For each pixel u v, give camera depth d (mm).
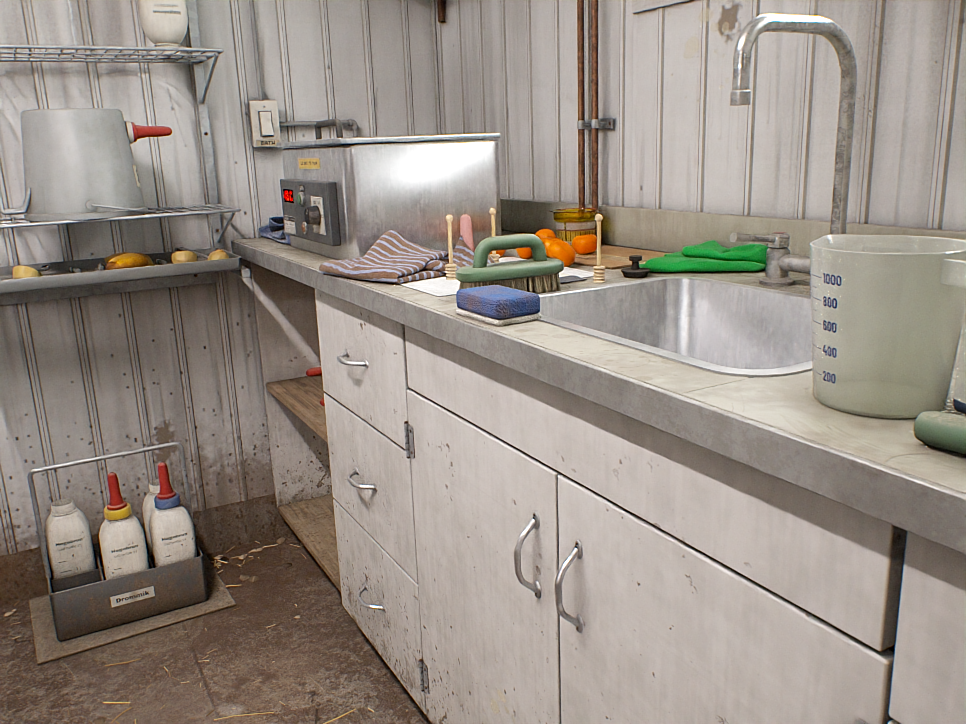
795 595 705
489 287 1151
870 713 653
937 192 1188
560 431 992
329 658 1909
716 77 1524
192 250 2203
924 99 1189
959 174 1161
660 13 1618
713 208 1581
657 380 804
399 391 1424
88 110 1812
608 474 918
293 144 1880
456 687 1404
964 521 531
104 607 2031
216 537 2434
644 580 888
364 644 1958
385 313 1352
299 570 2315
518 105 2118
